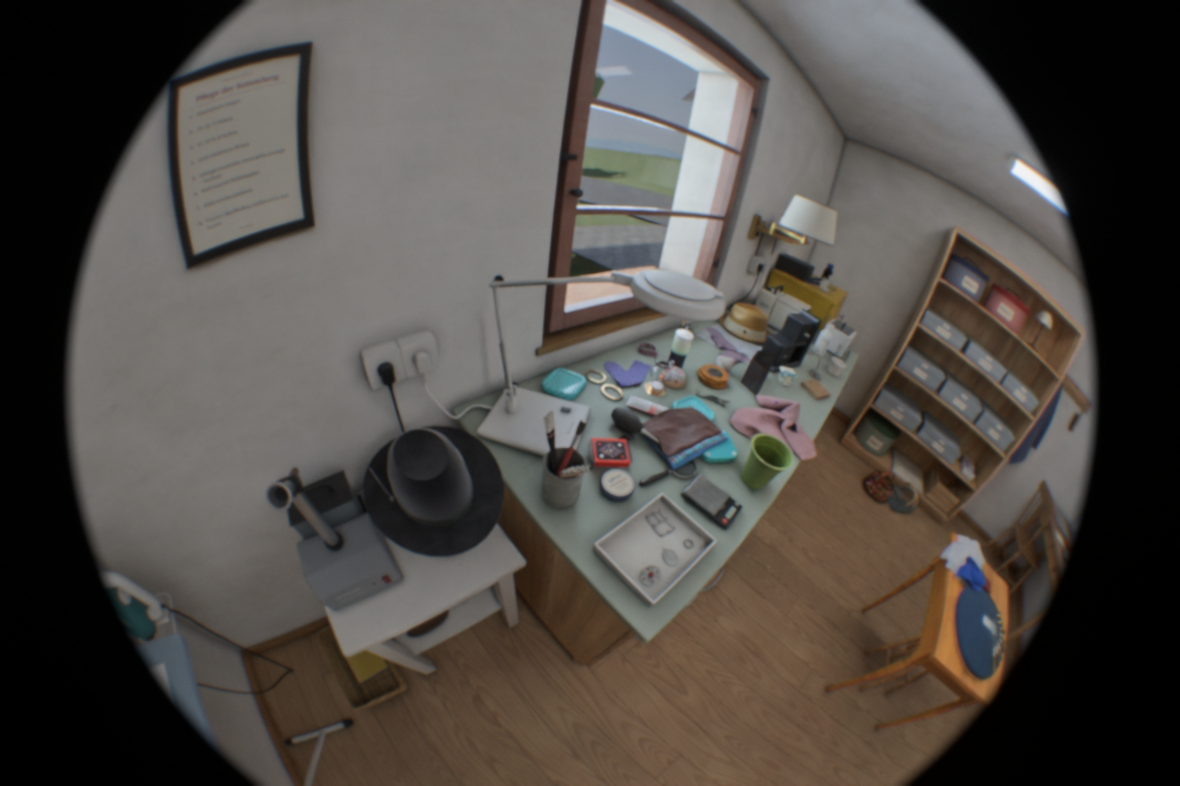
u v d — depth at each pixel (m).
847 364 1.450
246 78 0.197
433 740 0.741
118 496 0.262
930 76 0.407
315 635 0.928
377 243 0.545
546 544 0.735
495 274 0.766
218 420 0.455
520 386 0.991
